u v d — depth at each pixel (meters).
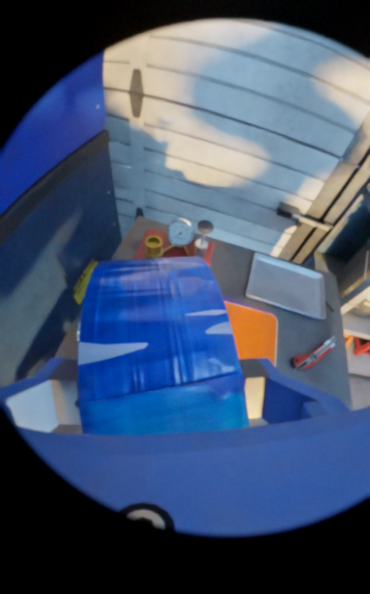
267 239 1.167
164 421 0.064
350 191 0.856
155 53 0.604
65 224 0.464
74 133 0.393
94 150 0.473
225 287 0.633
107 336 0.070
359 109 0.651
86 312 0.073
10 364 0.378
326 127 0.718
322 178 0.869
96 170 0.515
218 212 1.082
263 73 0.623
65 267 0.509
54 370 0.069
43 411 0.060
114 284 0.085
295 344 0.585
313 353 0.558
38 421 0.058
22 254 0.361
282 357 0.555
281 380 0.079
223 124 0.768
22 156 0.292
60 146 0.370
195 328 0.078
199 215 1.113
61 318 0.544
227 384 0.072
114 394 0.062
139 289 0.085
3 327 0.347
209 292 0.090
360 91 0.607
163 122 0.788
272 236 1.146
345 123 0.695
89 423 0.058
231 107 0.719
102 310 0.075
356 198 0.936
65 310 0.555
